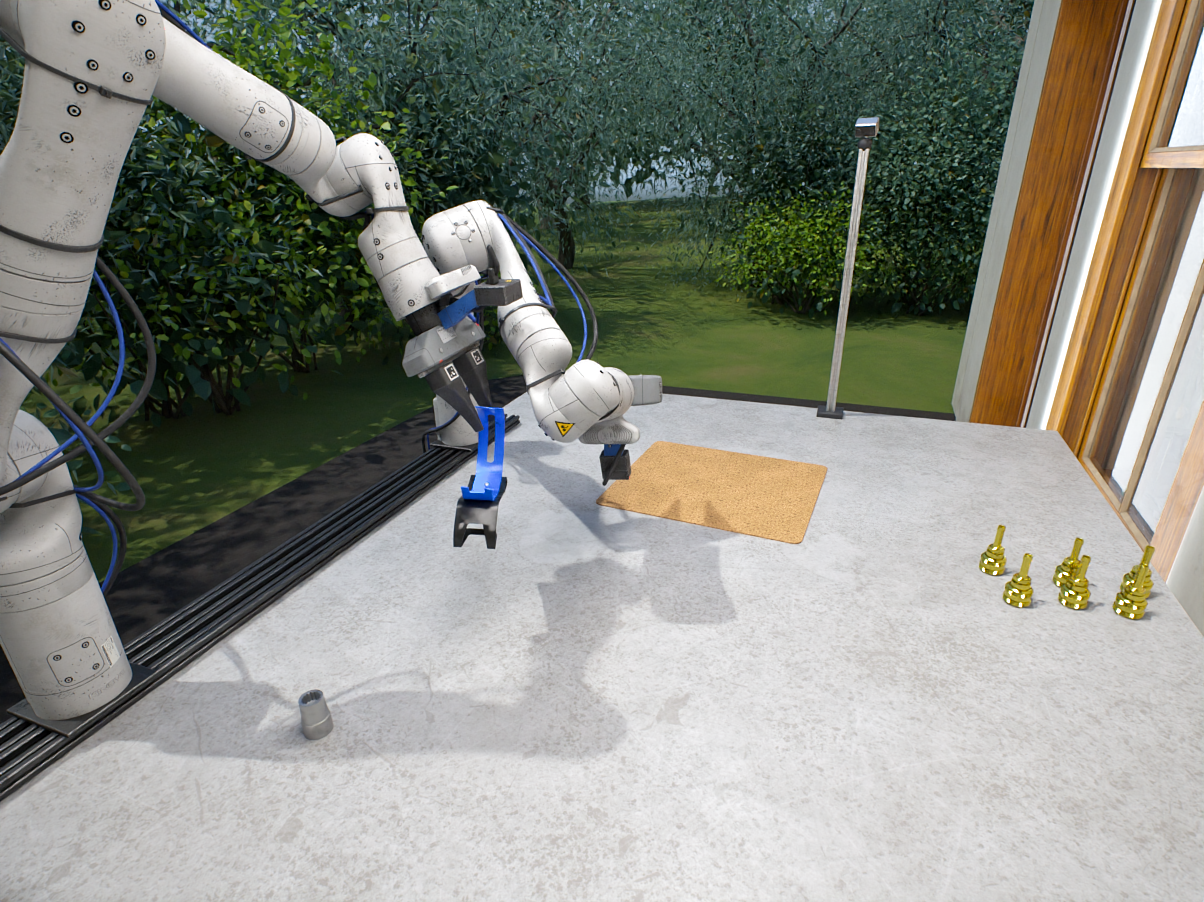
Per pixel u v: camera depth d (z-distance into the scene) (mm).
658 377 992
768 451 1409
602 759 678
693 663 807
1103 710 724
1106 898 539
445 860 581
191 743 708
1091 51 2707
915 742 689
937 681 770
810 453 1394
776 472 1305
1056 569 937
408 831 608
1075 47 2721
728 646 834
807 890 550
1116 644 822
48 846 601
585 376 759
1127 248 1812
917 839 590
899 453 1384
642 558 1029
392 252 777
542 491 1254
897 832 596
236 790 652
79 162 500
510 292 764
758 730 708
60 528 671
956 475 1280
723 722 720
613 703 749
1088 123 2796
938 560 1006
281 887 562
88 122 488
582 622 885
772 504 1180
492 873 569
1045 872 560
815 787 642
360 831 609
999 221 3426
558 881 562
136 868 580
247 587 942
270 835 607
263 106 621
